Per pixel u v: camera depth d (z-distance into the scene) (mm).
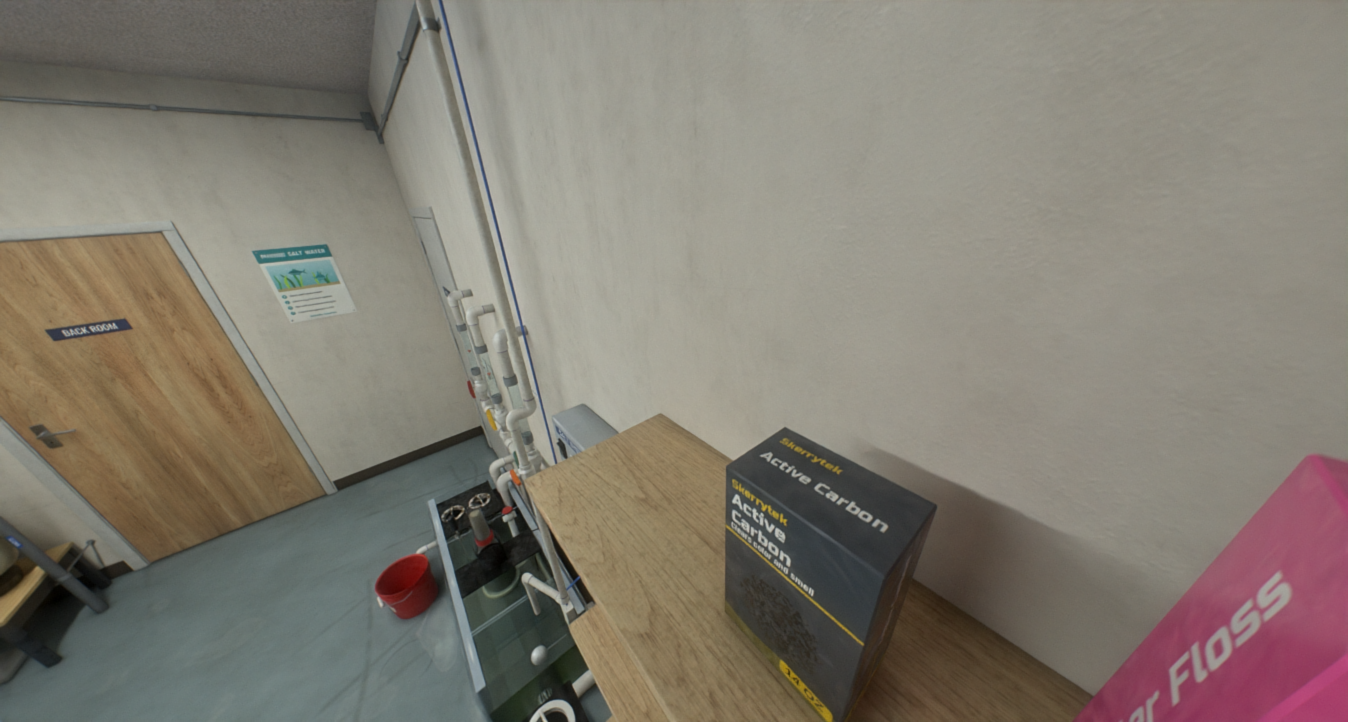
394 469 3122
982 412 259
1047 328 219
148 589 2207
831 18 255
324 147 2326
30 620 2067
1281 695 91
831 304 322
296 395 2589
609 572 363
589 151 546
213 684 1739
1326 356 155
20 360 1868
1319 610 91
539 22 542
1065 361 217
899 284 274
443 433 3309
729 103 338
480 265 1359
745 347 421
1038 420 236
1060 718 250
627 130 463
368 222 2565
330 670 1769
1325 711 85
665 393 595
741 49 313
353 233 2532
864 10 239
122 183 1905
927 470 302
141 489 2255
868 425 331
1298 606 96
